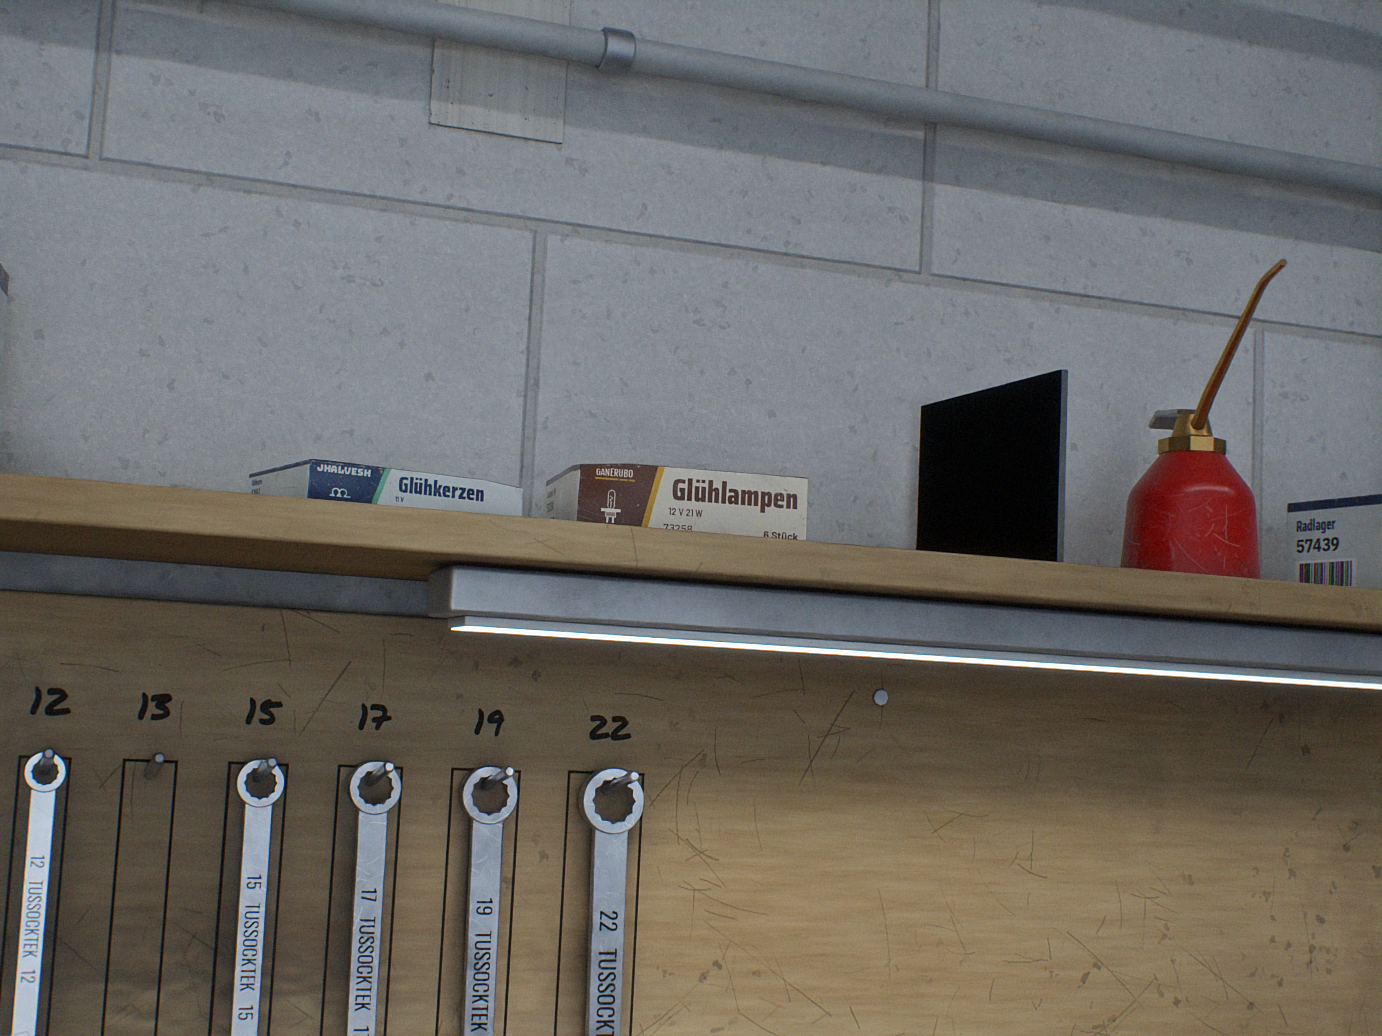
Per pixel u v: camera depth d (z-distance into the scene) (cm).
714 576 92.1
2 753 96.3
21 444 99.7
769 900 109.8
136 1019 97.4
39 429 100.1
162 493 82.4
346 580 104.9
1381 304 131.0
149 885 98.2
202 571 102.3
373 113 107.9
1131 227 124.6
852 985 111.1
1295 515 117.1
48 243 101.1
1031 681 117.0
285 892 100.5
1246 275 127.4
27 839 95.0
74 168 101.9
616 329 111.7
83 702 97.9
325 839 101.5
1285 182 129.2
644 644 108.6
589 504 94.1
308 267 105.8
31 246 100.8
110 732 98.2
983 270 120.5
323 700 102.1
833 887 111.2
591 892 104.7
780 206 116.1
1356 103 131.9
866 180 118.2
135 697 98.8
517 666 105.9
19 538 89.7
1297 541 116.7
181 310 103.2
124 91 103.2
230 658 100.6
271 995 99.7
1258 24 129.6
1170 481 108.3
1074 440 121.7
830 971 110.7
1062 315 122.2
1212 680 121.4
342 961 101.2
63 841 96.9
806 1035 109.8
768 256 115.5
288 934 100.4
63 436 100.5
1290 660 105.4
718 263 114.3
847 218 117.6
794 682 111.6
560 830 105.9
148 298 102.7
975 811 114.8
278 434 104.4
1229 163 123.3
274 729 101.1
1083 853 117.1
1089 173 123.9
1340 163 126.3
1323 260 129.7
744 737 110.2
